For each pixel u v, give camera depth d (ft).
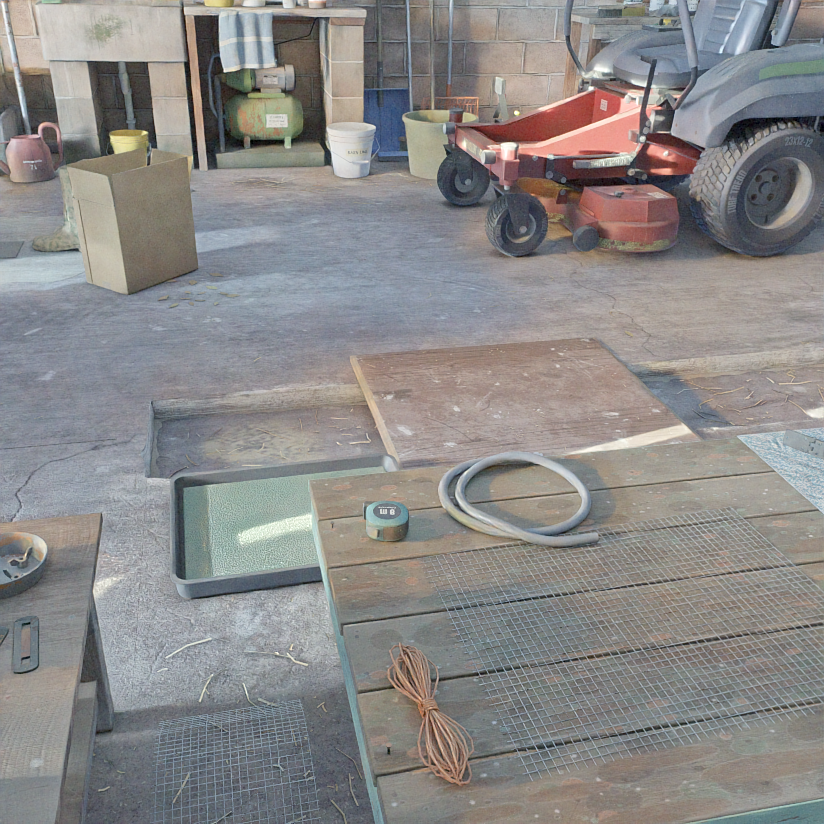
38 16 15.324
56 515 6.898
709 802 3.531
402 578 4.694
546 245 13.415
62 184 12.123
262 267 12.195
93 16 15.486
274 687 5.372
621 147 13.059
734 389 9.648
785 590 4.688
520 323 10.629
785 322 10.850
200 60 17.773
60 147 16.103
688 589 4.681
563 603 4.552
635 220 12.388
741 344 10.218
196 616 5.913
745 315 11.029
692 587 4.696
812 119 13.866
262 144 17.981
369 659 4.163
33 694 3.509
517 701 3.962
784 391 9.634
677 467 5.777
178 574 6.150
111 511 6.961
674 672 4.133
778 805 3.536
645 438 8.129
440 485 5.409
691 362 9.860
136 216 10.869
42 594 4.032
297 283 11.668
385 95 18.498
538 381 9.136
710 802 3.531
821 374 10.042
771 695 4.043
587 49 19.394
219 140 17.135
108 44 15.736
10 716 3.411
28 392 8.715
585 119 14.524
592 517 5.244
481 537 5.038
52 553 4.297
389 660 4.160
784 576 4.803
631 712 3.926
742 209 12.559
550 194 13.663
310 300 11.131
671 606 4.556
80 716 4.635
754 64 11.825
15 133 16.728
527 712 3.894
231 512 6.794
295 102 17.445
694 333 10.478
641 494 5.479
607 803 3.510
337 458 7.409
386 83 18.778
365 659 4.162
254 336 10.080
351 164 16.752
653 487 5.554
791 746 3.790
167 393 8.771
